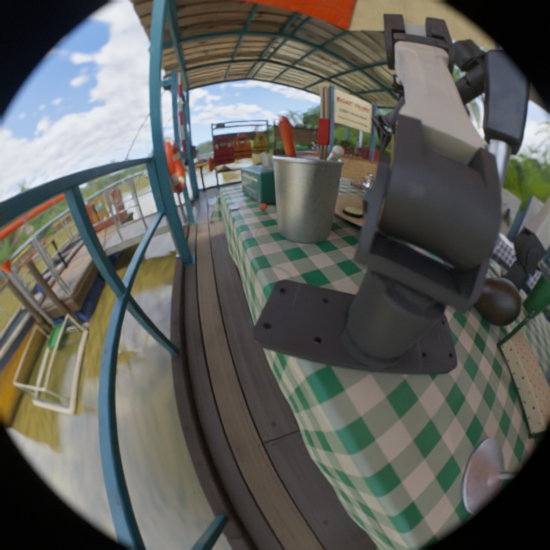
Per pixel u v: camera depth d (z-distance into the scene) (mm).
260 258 213
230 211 345
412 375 91
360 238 78
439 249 60
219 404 598
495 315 78
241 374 731
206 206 2597
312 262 206
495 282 86
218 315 1006
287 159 165
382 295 76
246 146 3154
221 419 541
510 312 55
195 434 428
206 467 307
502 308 68
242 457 397
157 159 792
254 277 206
